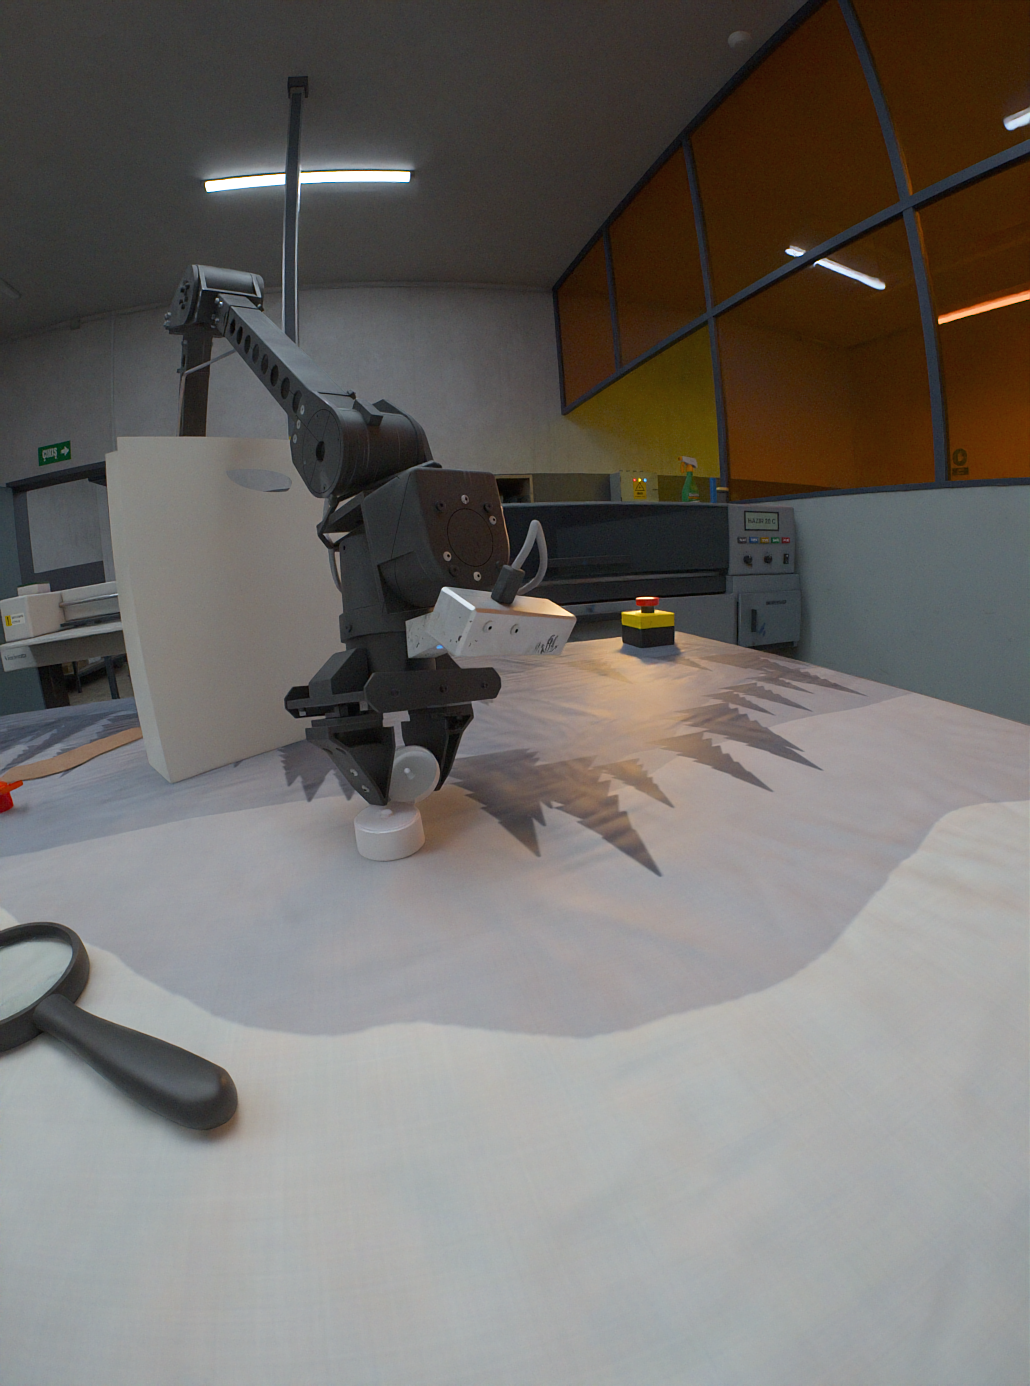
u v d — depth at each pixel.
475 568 0.279
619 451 4.325
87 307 2.786
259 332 0.387
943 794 0.301
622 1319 0.076
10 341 2.722
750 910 0.227
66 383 2.986
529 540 0.252
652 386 4.272
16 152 1.214
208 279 0.433
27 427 2.962
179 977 0.195
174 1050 0.140
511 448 4.081
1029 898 0.186
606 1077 0.151
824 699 0.532
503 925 0.235
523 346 3.912
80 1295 0.064
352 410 0.307
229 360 3.338
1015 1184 0.077
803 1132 0.117
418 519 0.258
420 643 0.306
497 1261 0.093
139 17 0.847
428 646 0.302
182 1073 0.130
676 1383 0.059
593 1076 0.152
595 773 0.399
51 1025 0.143
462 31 1.285
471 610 0.237
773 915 0.220
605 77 1.568
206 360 0.549
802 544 1.949
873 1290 0.067
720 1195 0.104
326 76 1.436
